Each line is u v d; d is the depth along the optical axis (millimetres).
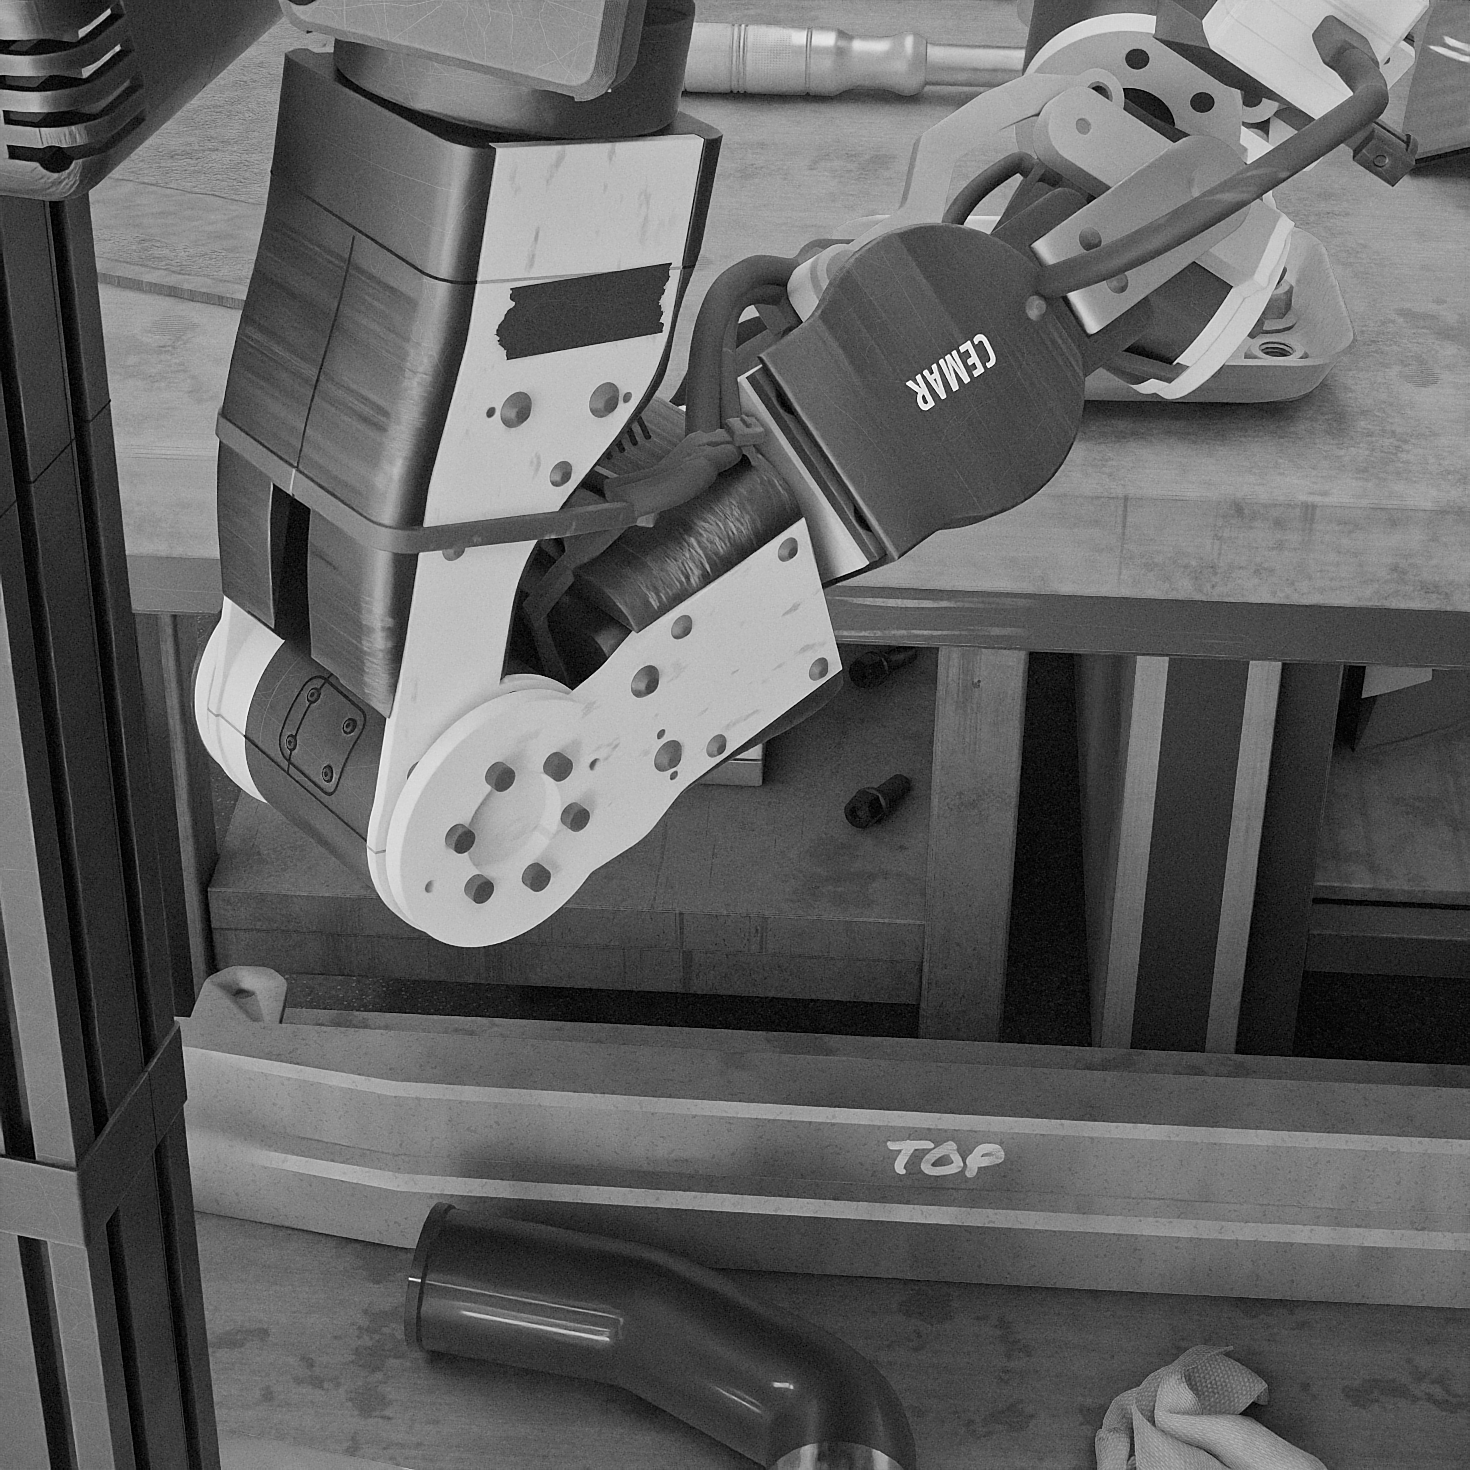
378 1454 1549
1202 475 1020
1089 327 718
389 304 614
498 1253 1565
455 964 1959
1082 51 791
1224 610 1067
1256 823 1820
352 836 663
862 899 1934
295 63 626
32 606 737
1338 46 702
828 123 1259
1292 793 1857
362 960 1962
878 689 2133
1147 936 1867
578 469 645
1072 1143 1594
